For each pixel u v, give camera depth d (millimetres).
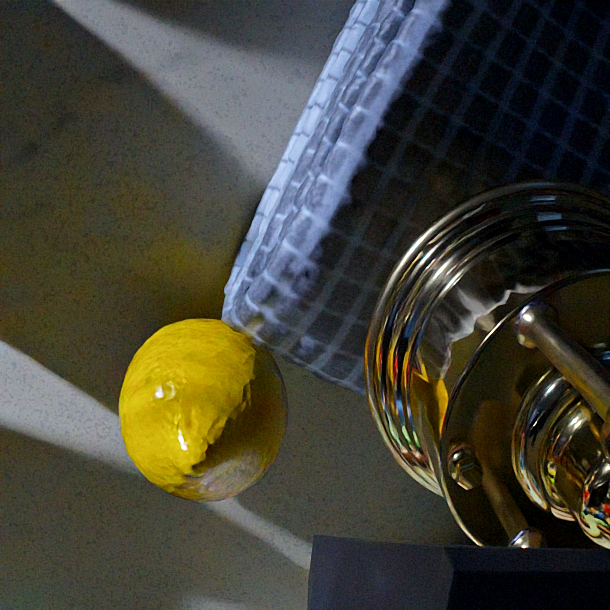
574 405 160
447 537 343
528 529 179
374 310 212
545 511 173
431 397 181
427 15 203
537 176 224
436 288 196
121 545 346
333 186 219
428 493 335
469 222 198
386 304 209
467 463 167
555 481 161
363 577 102
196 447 235
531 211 193
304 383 319
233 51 278
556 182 199
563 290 160
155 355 258
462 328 176
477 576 68
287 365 317
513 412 169
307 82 281
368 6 245
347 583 110
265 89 282
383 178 220
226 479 246
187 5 272
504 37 210
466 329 174
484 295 176
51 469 333
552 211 192
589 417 155
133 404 251
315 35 275
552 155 224
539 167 224
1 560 350
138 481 334
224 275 305
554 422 163
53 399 323
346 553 112
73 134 288
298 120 281
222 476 245
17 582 354
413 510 338
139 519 341
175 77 281
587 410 156
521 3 206
